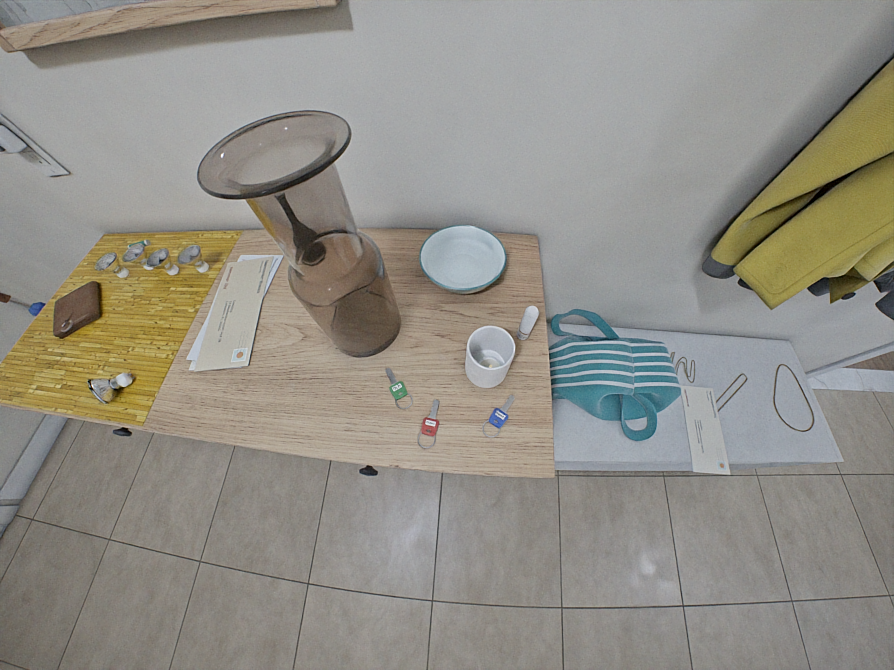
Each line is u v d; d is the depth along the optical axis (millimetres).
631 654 817
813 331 790
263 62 324
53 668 750
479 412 415
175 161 448
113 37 289
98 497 1011
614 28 279
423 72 336
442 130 405
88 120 377
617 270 647
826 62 270
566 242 588
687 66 299
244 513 1013
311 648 827
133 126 390
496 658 823
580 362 697
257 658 806
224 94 356
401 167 464
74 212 551
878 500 997
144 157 439
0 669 735
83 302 486
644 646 826
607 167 432
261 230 591
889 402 1195
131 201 526
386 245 561
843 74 276
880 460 1071
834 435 1129
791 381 781
